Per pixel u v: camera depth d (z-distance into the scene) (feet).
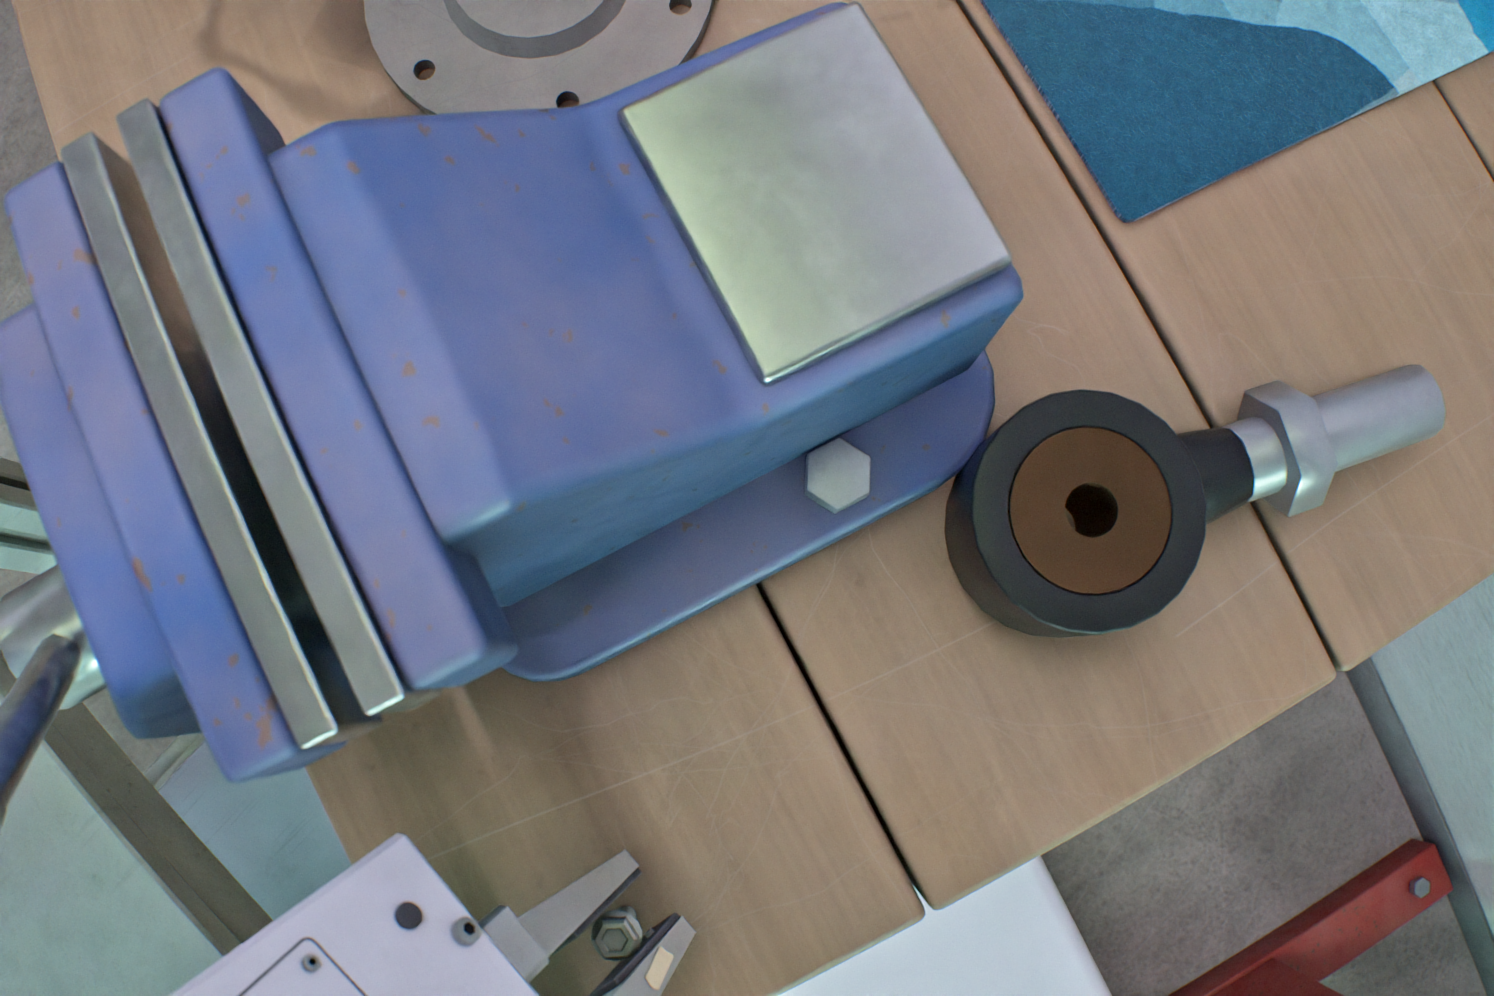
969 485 0.986
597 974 1.050
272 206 0.681
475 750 1.075
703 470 0.866
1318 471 0.989
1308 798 3.958
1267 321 1.127
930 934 2.875
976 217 0.824
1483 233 1.141
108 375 0.667
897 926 1.057
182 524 0.657
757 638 1.088
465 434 0.673
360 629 0.646
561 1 1.124
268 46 1.161
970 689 1.083
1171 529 0.970
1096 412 0.981
